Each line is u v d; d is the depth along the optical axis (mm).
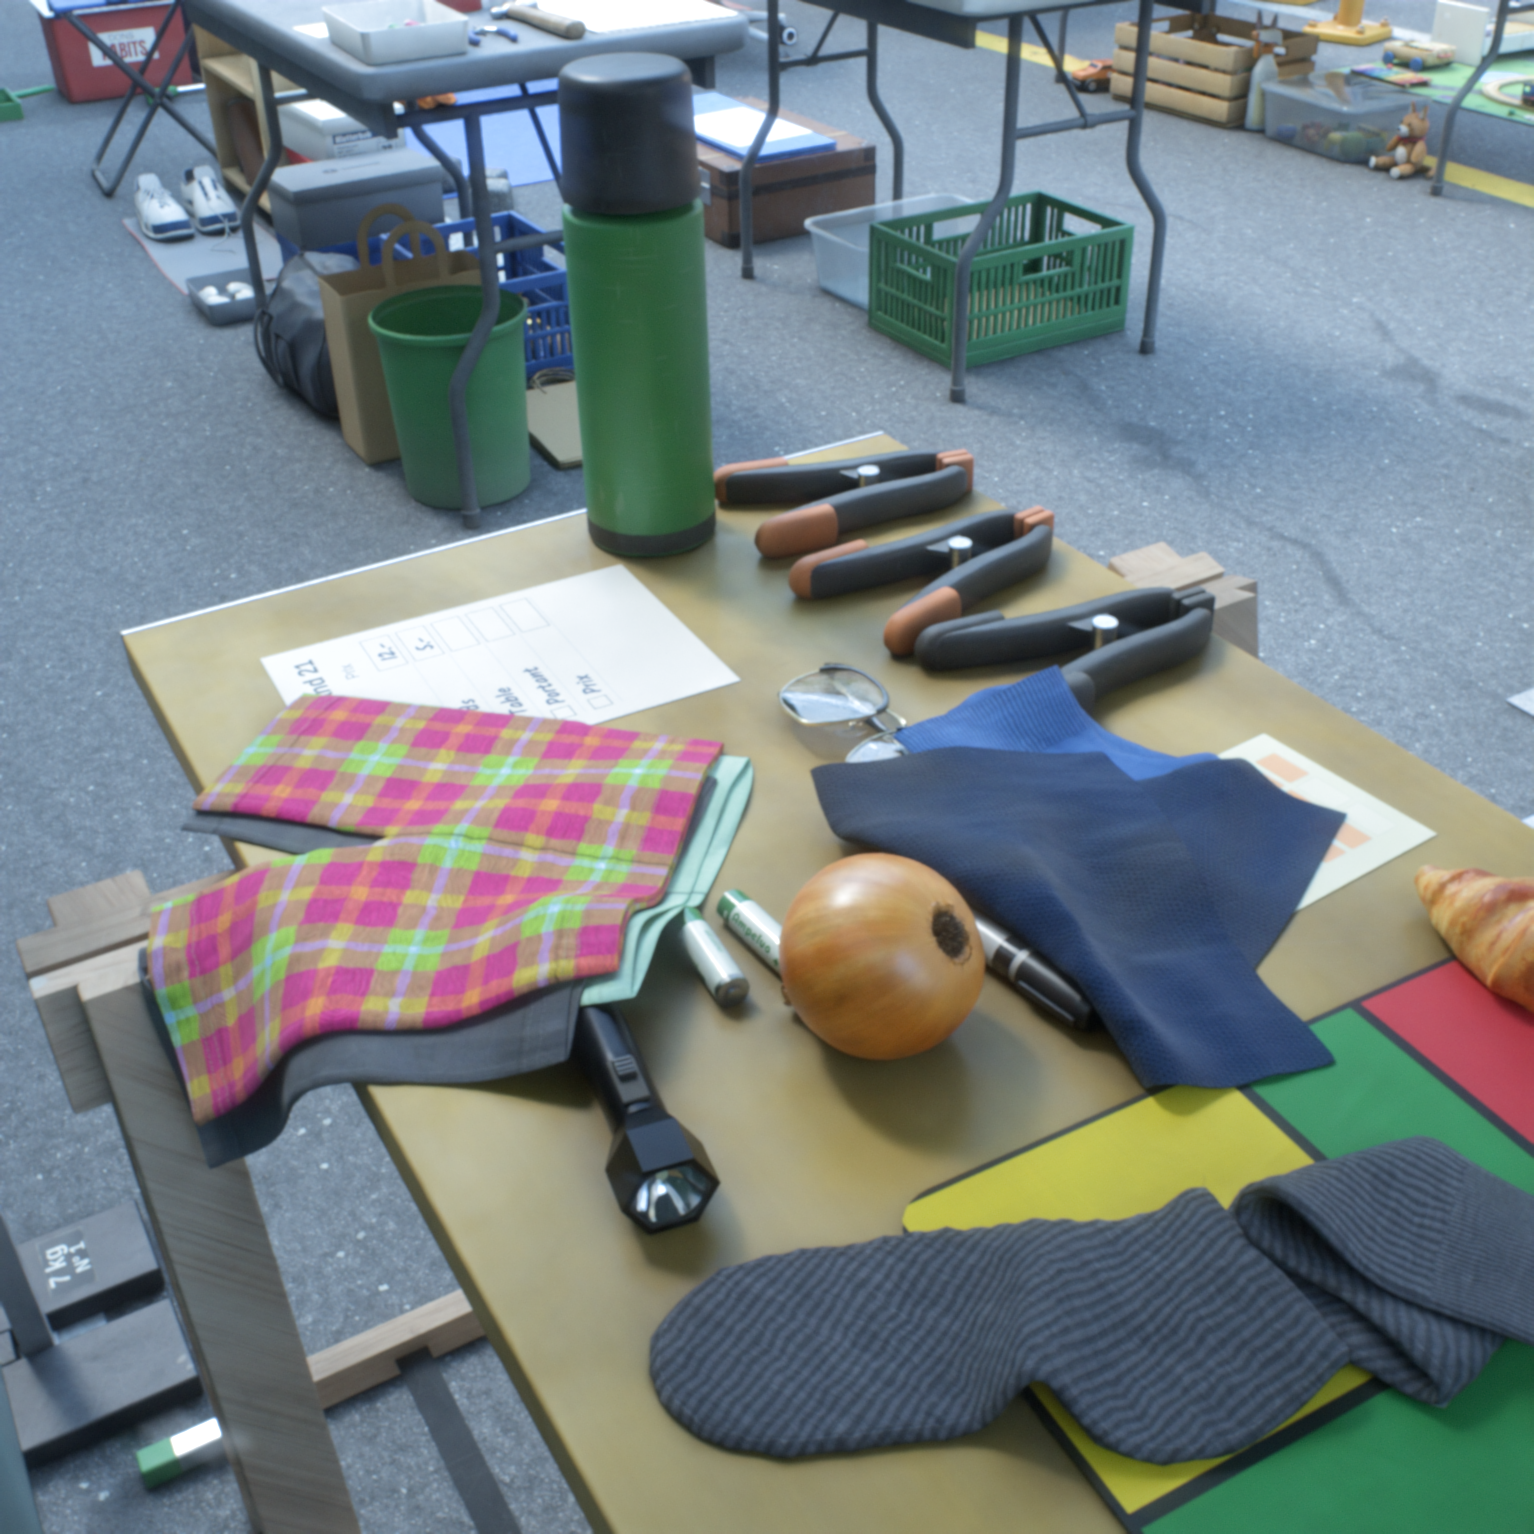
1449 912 671
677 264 892
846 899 604
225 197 4074
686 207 892
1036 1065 634
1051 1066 633
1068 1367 501
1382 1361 511
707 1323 534
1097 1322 521
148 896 775
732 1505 489
